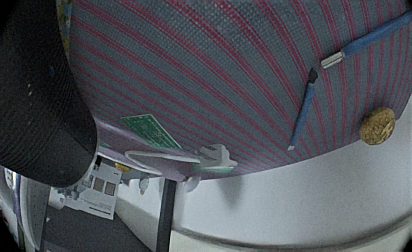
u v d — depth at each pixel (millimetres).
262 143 164
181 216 398
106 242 310
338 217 133
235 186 322
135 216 646
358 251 57
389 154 100
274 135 147
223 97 105
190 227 349
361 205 111
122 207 892
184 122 137
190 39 68
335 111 104
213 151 167
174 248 294
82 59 73
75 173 79
